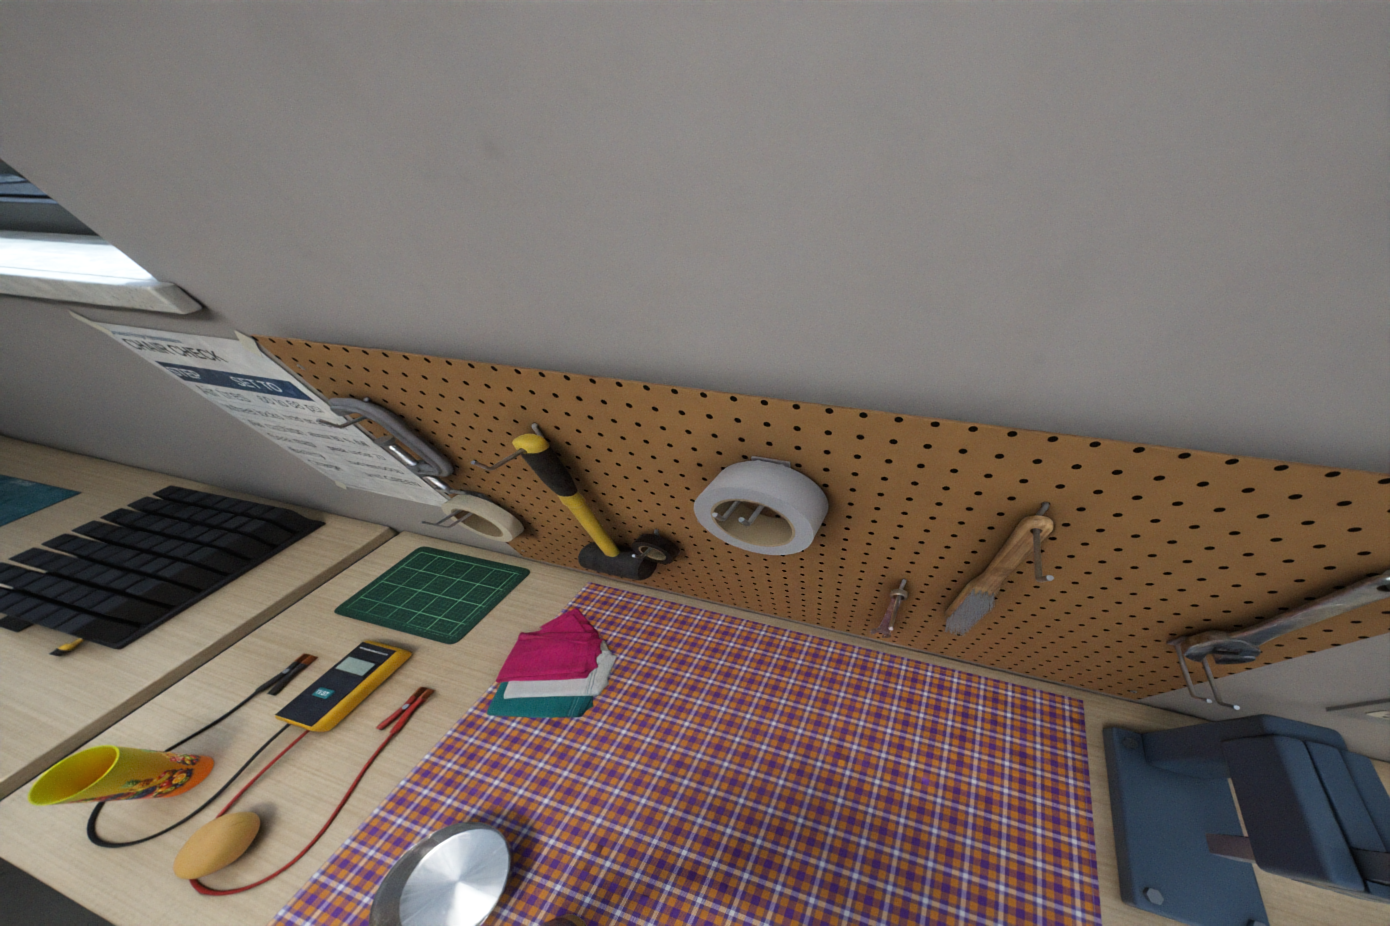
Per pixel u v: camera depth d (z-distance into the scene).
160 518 0.970
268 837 0.589
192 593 0.876
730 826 0.589
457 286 0.343
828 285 0.263
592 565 0.637
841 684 0.733
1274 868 0.401
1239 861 0.529
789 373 0.328
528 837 0.584
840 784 0.624
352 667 0.736
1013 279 0.233
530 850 0.573
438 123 0.245
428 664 0.773
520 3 0.193
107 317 0.540
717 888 0.542
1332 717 0.566
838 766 0.641
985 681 0.732
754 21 0.179
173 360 0.587
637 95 0.210
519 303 0.341
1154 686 0.584
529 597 0.878
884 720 0.688
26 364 0.764
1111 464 0.294
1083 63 0.165
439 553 0.968
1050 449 0.297
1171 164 0.181
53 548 0.914
